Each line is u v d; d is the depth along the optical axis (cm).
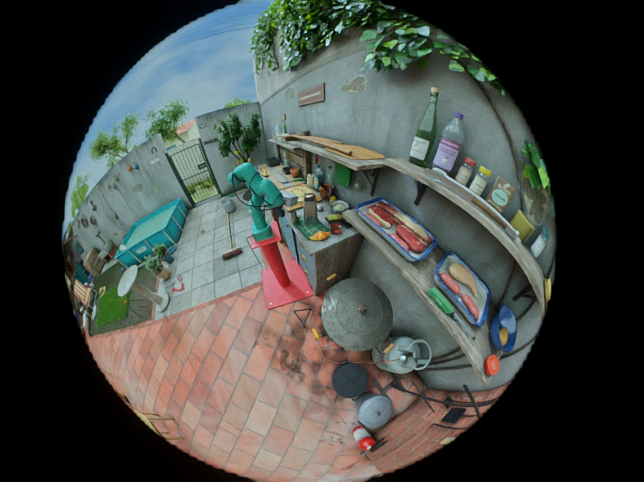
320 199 118.2
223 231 225.3
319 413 65.4
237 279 160.8
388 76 33.4
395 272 85.4
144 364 60.5
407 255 45.2
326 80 63.1
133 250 154.2
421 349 72.5
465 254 39.1
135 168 147.1
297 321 127.2
